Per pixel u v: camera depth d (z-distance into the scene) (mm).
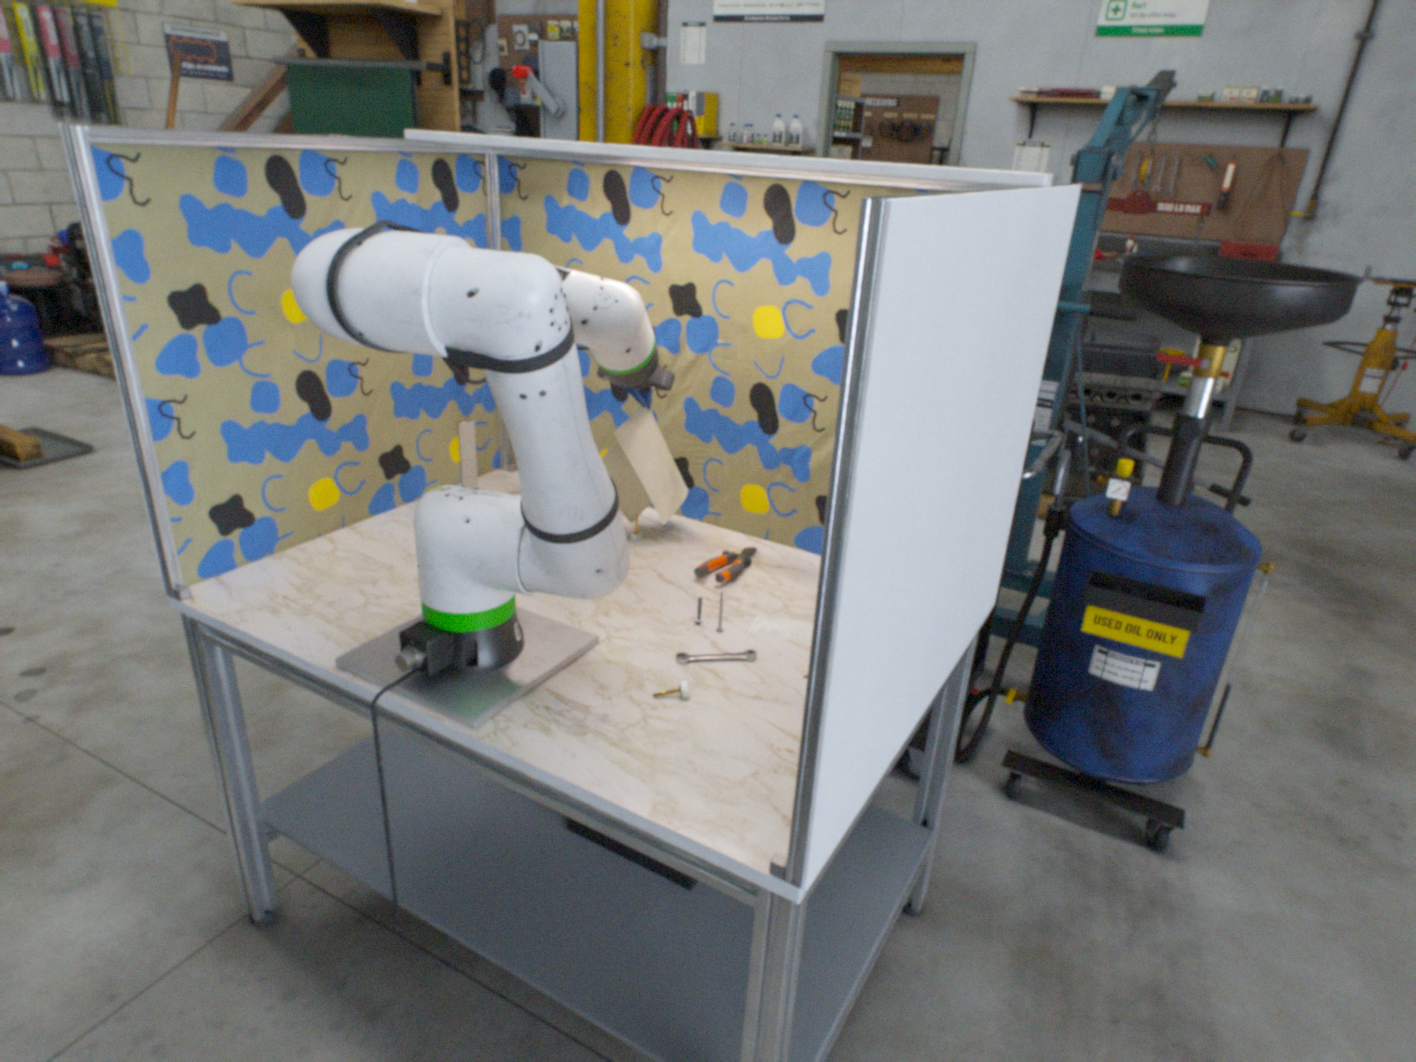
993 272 1007
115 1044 1528
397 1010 1610
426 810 1740
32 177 5931
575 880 1599
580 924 1512
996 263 1009
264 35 7029
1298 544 3852
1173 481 1930
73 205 6172
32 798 2048
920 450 930
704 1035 1339
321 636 1388
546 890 1575
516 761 1151
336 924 1772
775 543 1802
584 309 1311
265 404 1546
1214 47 5394
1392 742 2546
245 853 1678
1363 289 5430
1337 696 2751
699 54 6925
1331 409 5442
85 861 1887
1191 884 1999
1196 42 5427
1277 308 1606
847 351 743
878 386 764
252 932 1746
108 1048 1521
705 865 1065
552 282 899
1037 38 5814
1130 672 1946
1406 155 5140
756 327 1668
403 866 1608
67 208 6145
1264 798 2286
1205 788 2309
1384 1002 1748
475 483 1800
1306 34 5176
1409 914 1958
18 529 3302
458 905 1534
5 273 5605
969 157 6238
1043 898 1935
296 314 1554
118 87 6241
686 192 1650
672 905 1559
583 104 2160
